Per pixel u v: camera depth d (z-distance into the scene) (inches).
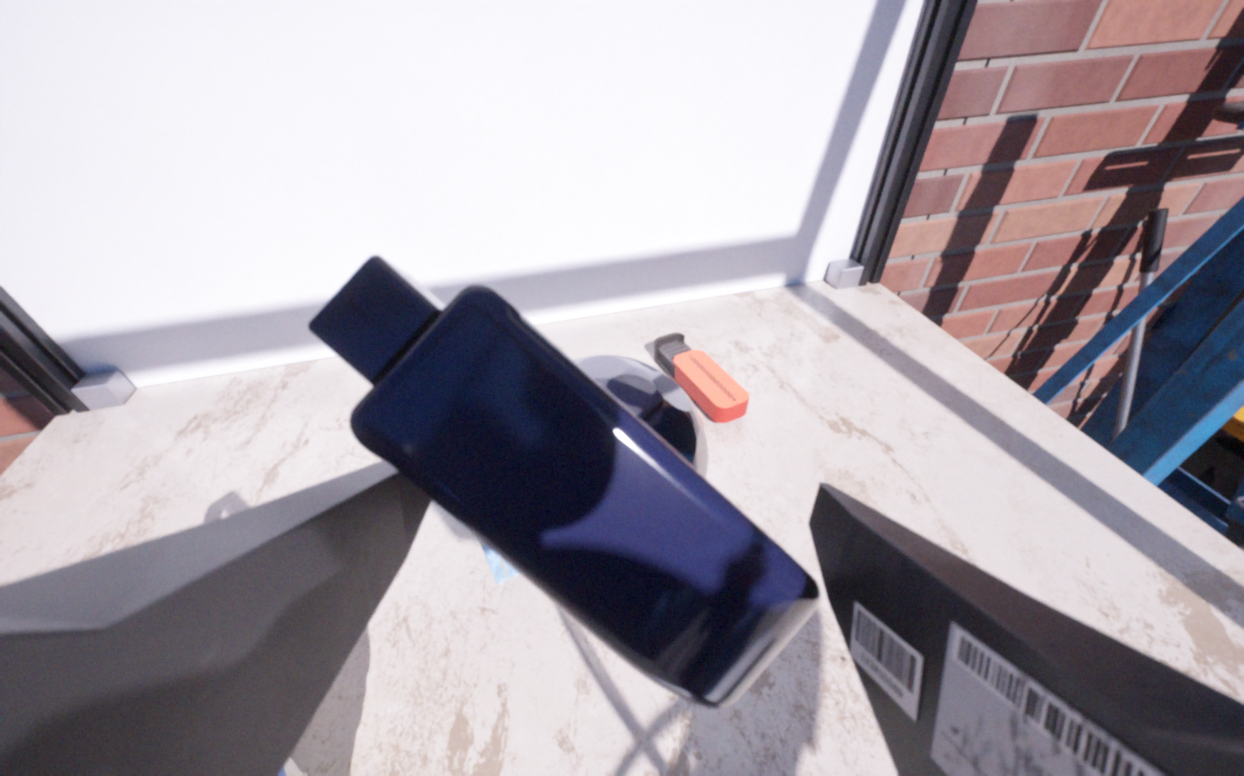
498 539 2.79
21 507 20.91
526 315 29.60
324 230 24.02
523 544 2.80
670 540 2.86
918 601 2.62
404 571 17.93
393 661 15.57
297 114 20.88
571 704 14.46
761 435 22.40
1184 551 17.33
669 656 2.90
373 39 19.89
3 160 19.66
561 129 23.57
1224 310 33.27
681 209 27.55
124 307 24.16
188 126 20.30
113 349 25.33
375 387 2.75
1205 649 14.91
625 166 25.35
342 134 21.69
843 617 3.27
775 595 3.04
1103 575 16.79
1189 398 25.58
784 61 23.91
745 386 25.04
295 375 27.26
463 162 23.51
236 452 22.89
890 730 2.80
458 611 16.72
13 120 18.98
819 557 3.66
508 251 26.81
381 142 22.22
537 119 23.06
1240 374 23.55
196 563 2.04
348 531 2.80
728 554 2.89
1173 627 15.42
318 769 13.50
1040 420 22.42
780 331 28.65
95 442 23.79
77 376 25.25
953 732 2.36
